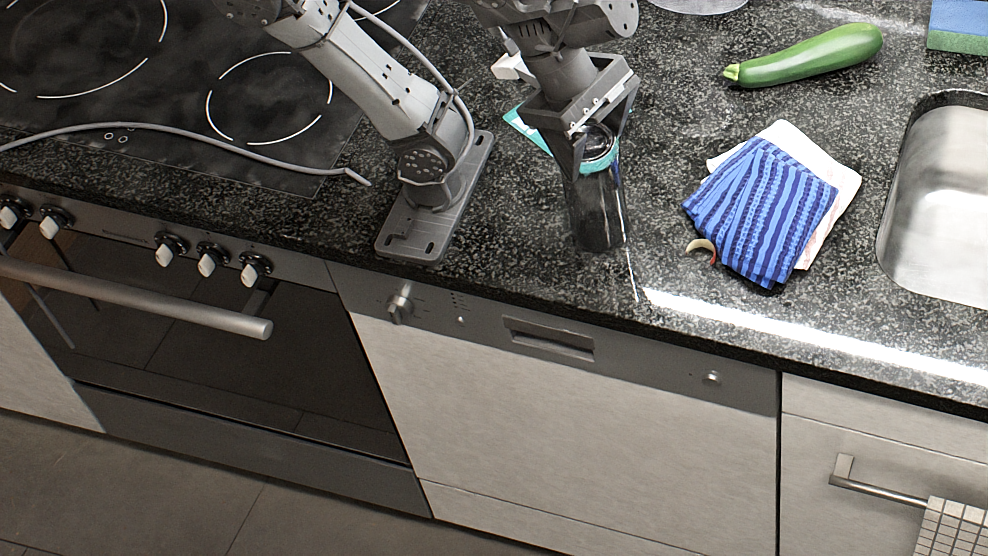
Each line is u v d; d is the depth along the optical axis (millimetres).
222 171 1721
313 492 2424
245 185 1708
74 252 1896
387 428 2067
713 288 1624
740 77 1785
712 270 1639
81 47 1840
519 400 1875
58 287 1834
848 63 1804
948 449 1665
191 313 1803
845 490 1817
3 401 2376
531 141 1753
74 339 2116
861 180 1721
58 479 2438
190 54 1835
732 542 2036
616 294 1618
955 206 1949
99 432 2490
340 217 1681
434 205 1668
